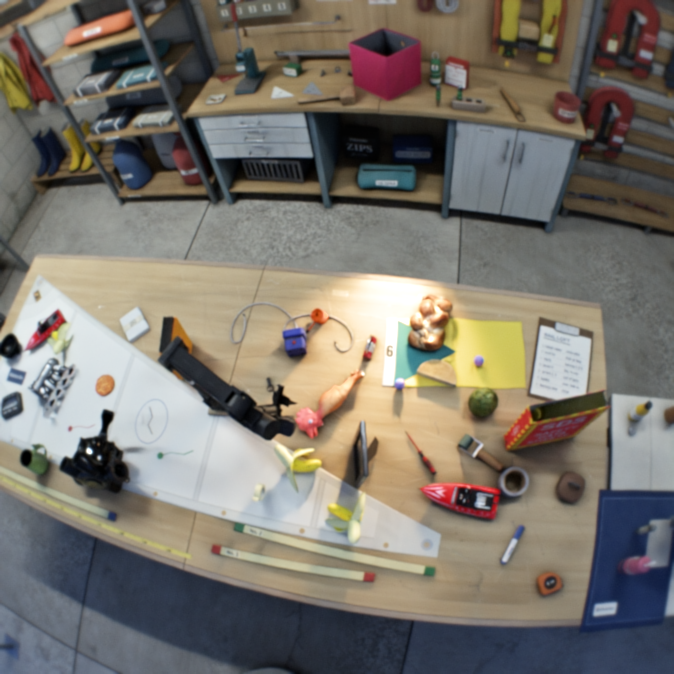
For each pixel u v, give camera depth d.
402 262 2.777
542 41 1.949
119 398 1.687
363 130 2.886
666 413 1.365
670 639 1.531
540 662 1.662
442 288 1.739
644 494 1.275
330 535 1.383
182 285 1.892
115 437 1.614
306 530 1.399
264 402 1.616
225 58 2.595
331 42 2.396
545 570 1.232
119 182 3.389
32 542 2.204
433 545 1.329
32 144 3.446
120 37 1.977
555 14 1.765
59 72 2.732
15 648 1.858
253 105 2.340
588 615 1.127
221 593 2.028
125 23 1.948
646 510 1.247
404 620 1.882
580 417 1.191
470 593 1.240
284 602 1.985
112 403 1.681
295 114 2.341
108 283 1.959
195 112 2.396
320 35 2.360
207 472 1.521
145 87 2.273
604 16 1.746
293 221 3.024
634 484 1.301
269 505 1.449
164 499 1.489
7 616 1.967
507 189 2.511
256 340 1.731
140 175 3.145
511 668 1.677
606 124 2.384
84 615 1.988
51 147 3.304
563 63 2.123
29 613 1.984
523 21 1.928
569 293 2.551
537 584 1.212
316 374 1.642
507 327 1.632
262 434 1.210
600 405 1.161
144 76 2.269
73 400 1.707
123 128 2.675
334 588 1.303
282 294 1.809
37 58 2.033
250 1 2.102
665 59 1.781
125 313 1.867
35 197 3.664
